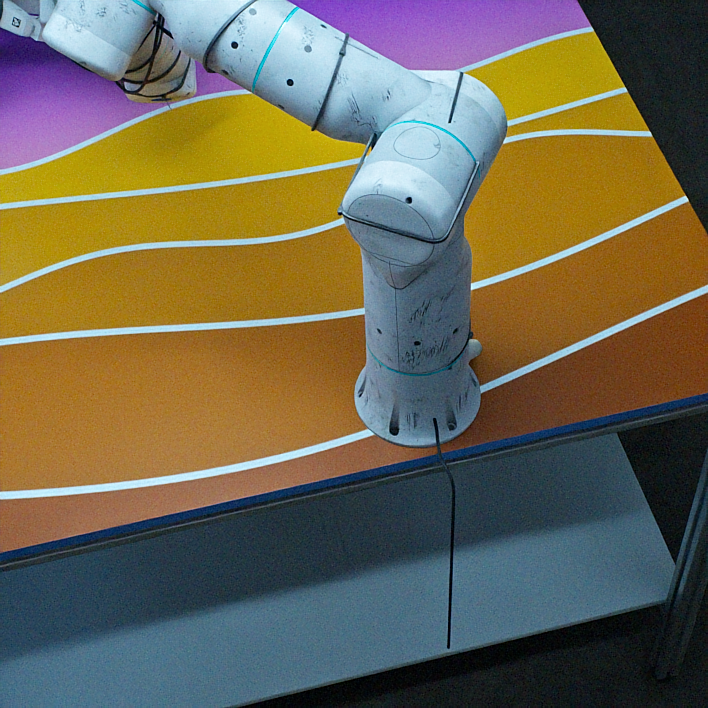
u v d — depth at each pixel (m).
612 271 1.886
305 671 2.225
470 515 2.396
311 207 1.982
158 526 1.710
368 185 1.412
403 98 1.477
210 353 1.822
